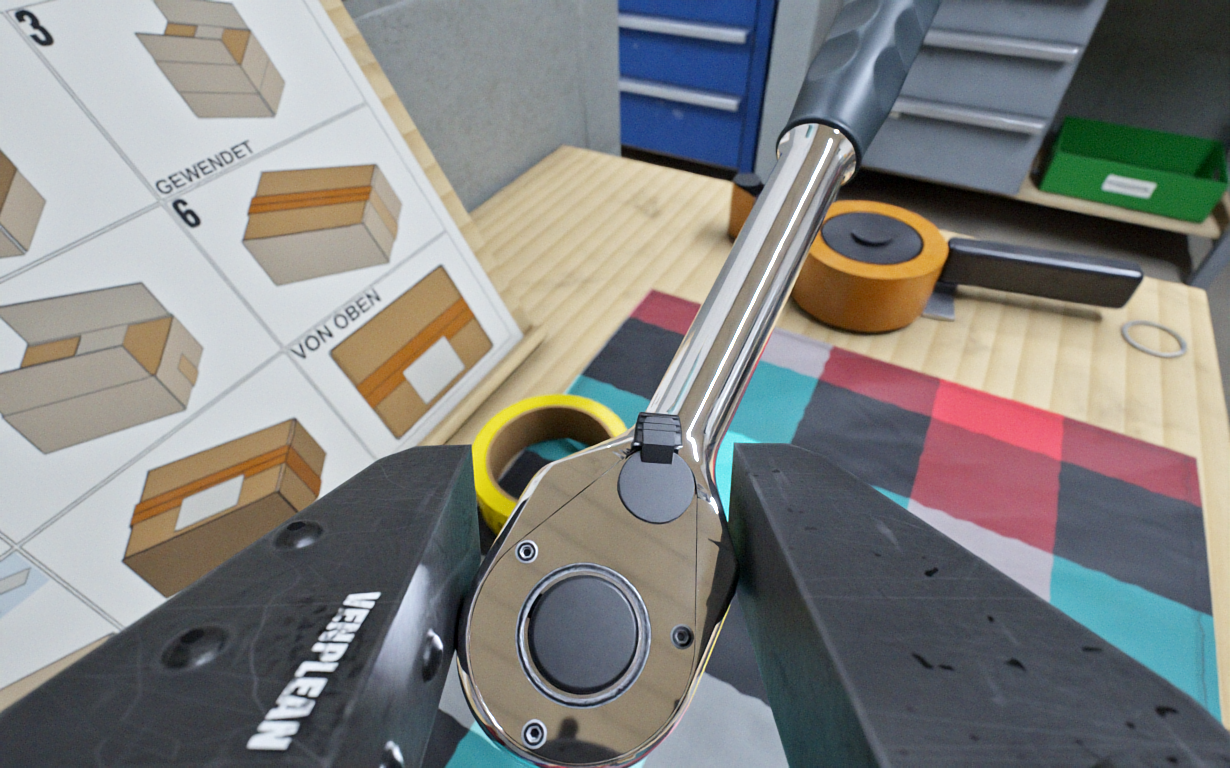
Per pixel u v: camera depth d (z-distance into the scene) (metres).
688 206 0.621
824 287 0.465
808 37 1.577
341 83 0.368
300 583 0.078
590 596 0.097
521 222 0.607
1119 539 0.350
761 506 0.095
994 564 0.341
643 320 0.495
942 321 0.487
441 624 0.092
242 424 0.320
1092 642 0.069
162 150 0.299
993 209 2.129
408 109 0.521
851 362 0.456
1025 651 0.067
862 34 0.158
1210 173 1.792
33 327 0.261
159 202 0.297
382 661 0.068
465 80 0.567
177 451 0.298
